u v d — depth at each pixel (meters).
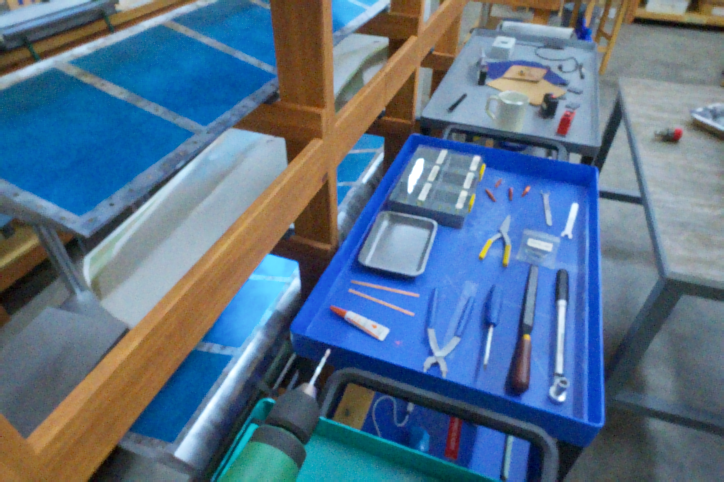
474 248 0.968
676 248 1.097
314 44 0.733
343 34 1.045
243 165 1.012
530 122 1.371
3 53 1.509
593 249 0.927
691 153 1.444
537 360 0.759
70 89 0.663
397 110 1.432
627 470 1.423
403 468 0.584
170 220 0.938
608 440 1.494
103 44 0.763
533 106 1.456
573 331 0.806
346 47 2.590
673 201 1.244
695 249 1.096
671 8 4.900
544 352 0.771
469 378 0.731
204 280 0.569
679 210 1.214
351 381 0.630
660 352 1.760
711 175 1.347
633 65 4.098
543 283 0.893
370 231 0.965
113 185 0.563
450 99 1.486
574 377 0.736
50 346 1.430
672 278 1.049
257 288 1.208
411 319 0.820
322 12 0.701
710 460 1.451
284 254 1.033
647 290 2.006
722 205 1.234
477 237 0.995
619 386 1.322
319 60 0.747
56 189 0.536
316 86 0.777
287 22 0.727
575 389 0.720
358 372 0.631
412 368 0.678
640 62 4.159
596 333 0.752
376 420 1.018
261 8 1.021
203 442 0.893
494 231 1.012
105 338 1.456
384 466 0.586
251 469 0.361
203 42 0.853
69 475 0.434
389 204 1.040
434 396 0.605
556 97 1.363
